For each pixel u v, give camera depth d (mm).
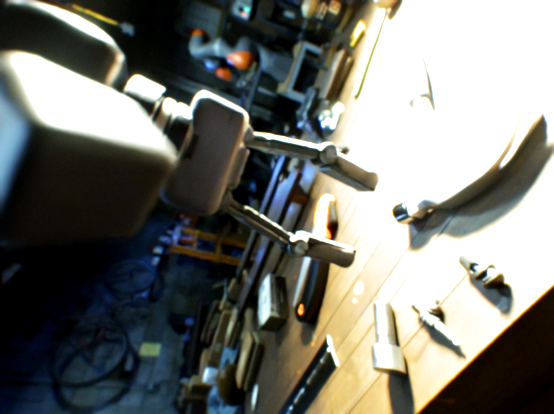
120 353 2886
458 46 312
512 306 198
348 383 335
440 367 235
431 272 266
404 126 364
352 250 163
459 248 246
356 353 336
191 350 2626
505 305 202
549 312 194
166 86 4453
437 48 344
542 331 203
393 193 349
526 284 194
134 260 3620
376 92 457
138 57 3969
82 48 98
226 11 2403
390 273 318
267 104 4728
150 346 3050
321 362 391
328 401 363
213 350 1017
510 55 251
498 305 206
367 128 454
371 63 502
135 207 53
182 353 3028
